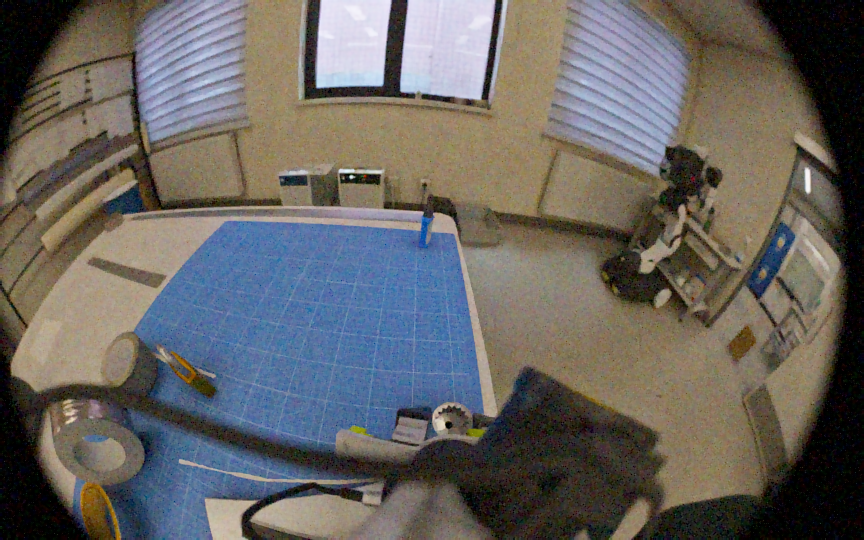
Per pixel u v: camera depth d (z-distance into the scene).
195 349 0.250
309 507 0.136
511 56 1.327
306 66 1.434
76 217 0.598
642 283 1.447
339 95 1.630
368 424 0.229
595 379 1.011
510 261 1.774
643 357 1.095
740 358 0.827
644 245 1.942
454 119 1.686
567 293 1.543
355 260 0.446
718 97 0.748
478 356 0.315
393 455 0.133
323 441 0.205
